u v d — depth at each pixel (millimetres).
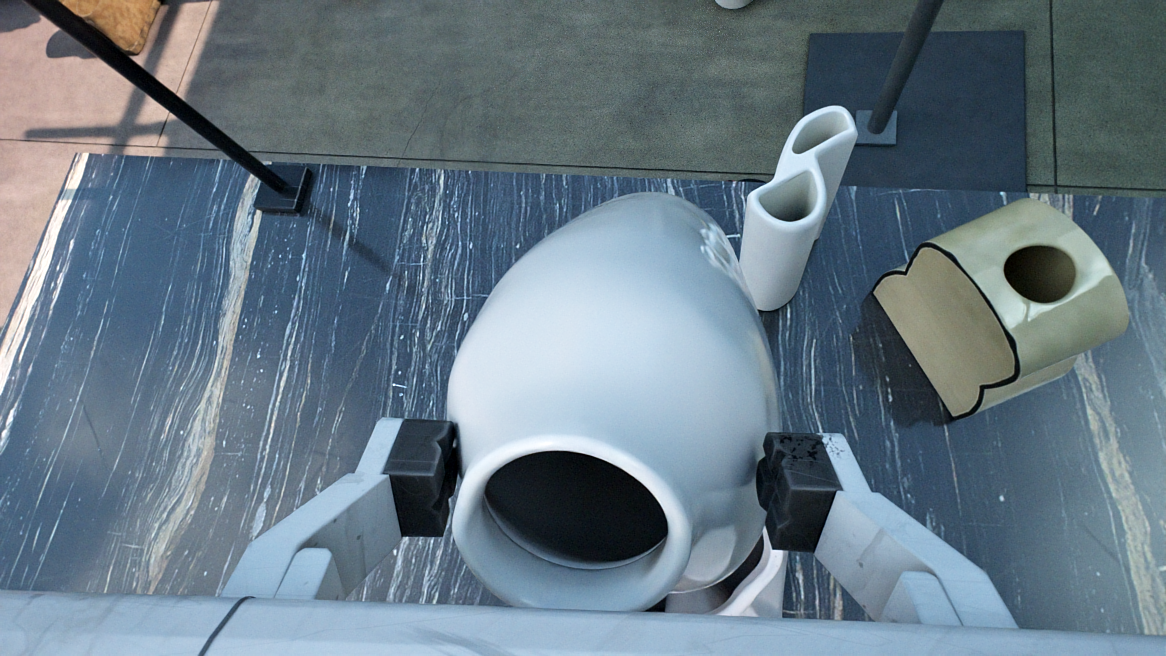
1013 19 1513
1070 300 425
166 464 707
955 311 480
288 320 730
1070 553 515
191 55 2046
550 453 203
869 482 559
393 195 751
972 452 550
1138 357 546
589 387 109
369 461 116
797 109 1558
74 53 2154
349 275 731
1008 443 547
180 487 695
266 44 1988
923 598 93
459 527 108
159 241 802
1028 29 1498
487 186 729
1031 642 80
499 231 708
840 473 116
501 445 101
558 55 1751
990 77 1470
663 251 146
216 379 726
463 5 1873
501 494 156
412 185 750
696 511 109
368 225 746
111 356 765
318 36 1954
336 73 1895
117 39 2028
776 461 123
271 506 667
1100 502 521
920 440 561
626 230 156
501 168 1681
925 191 625
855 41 1567
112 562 685
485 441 108
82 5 1968
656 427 106
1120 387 542
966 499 541
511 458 101
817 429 581
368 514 111
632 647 78
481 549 112
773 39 1629
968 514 537
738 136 1569
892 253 614
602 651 77
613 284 127
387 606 83
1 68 2206
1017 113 1433
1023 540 524
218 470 691
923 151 1451
